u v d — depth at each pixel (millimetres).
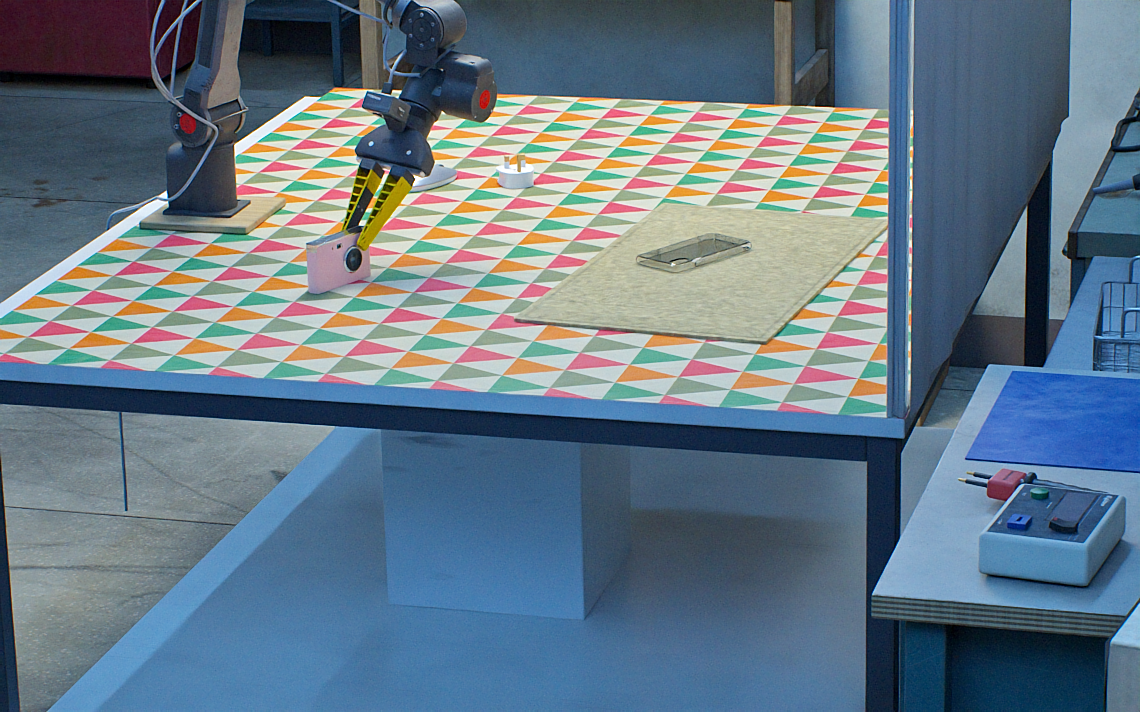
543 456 4149
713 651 4096
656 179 4427
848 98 5825
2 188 7302
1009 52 4038
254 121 7860
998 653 2770
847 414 3468
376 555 4441
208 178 4244
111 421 5731
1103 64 5682
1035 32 4288
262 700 3982
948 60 3539
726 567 4369
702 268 3995
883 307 3836
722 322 3779
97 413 5775
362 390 3606
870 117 4738
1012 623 2699
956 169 3684
